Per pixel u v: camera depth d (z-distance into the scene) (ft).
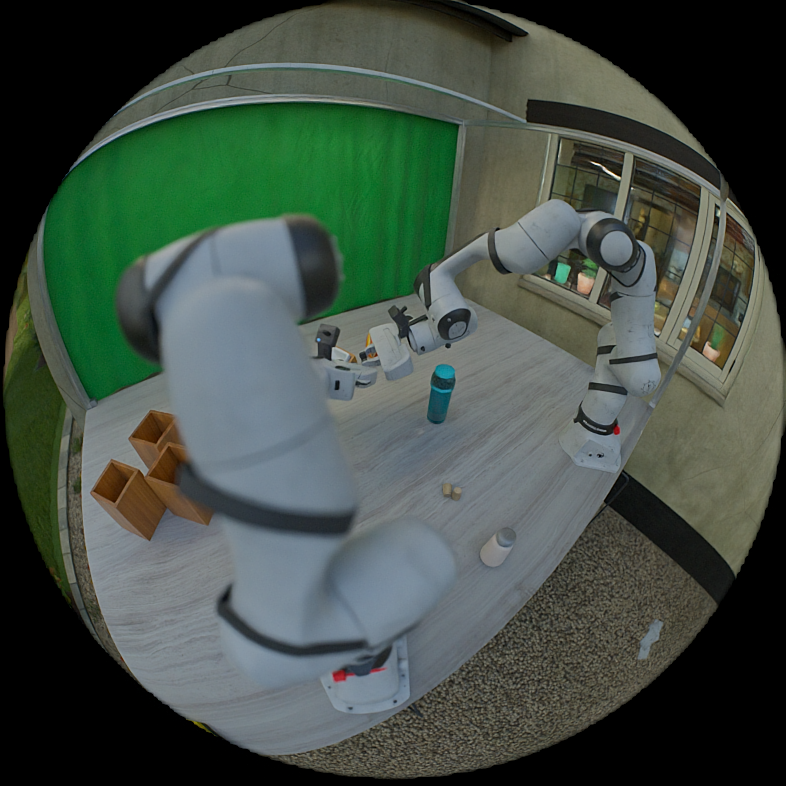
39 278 1.620
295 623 0.613
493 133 4.524
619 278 1.826
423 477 2.590
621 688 2.331
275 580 0.609
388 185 4.156
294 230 0.782
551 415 3.268
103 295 2.499
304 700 1.205
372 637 0.733
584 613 3.781
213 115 2.216
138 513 1.755
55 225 1.535
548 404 3.412
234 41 1.566
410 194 4.431
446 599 1.804
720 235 1.881
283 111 2.673
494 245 1.991
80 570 3.181
